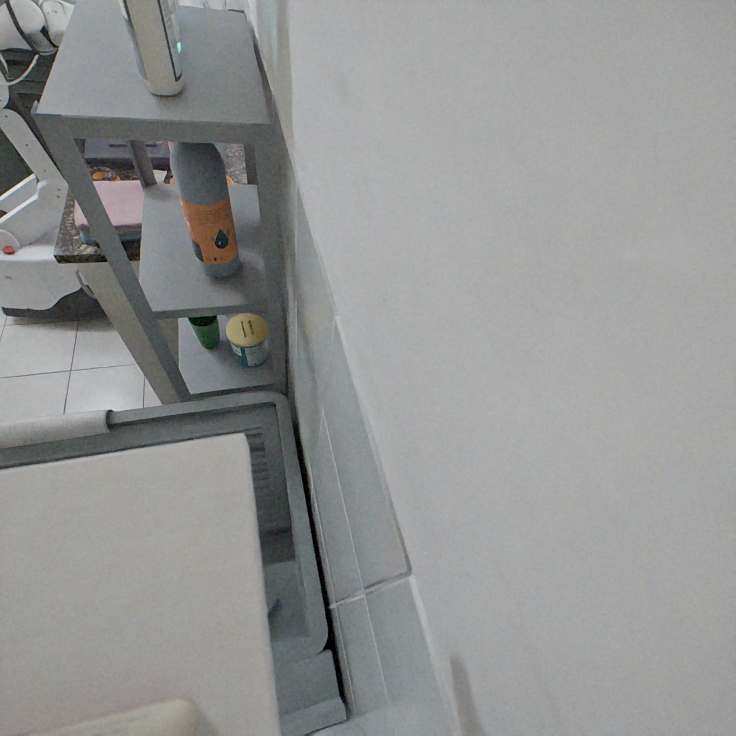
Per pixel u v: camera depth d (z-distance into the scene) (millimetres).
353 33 193
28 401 1705
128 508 140
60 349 1867
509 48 92
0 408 1670
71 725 101
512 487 115
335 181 267
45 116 421
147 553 133
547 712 113
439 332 147
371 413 258
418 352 169
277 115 491
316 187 332
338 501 431
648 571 75
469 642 158
